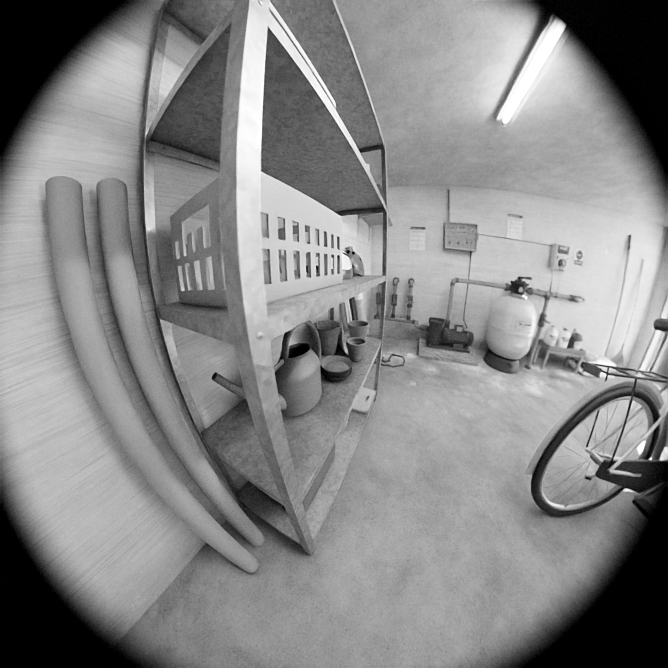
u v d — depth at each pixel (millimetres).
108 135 157
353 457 936
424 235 2071
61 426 154
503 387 1326
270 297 288
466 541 435
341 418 595
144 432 252
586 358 1139
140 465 227
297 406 592
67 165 115
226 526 540
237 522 424
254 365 195
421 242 2116
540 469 399
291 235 313
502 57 269
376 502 681
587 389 964
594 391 301
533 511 422
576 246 1128
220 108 224
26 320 107
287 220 295
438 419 1135
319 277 432
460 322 2165
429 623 229
